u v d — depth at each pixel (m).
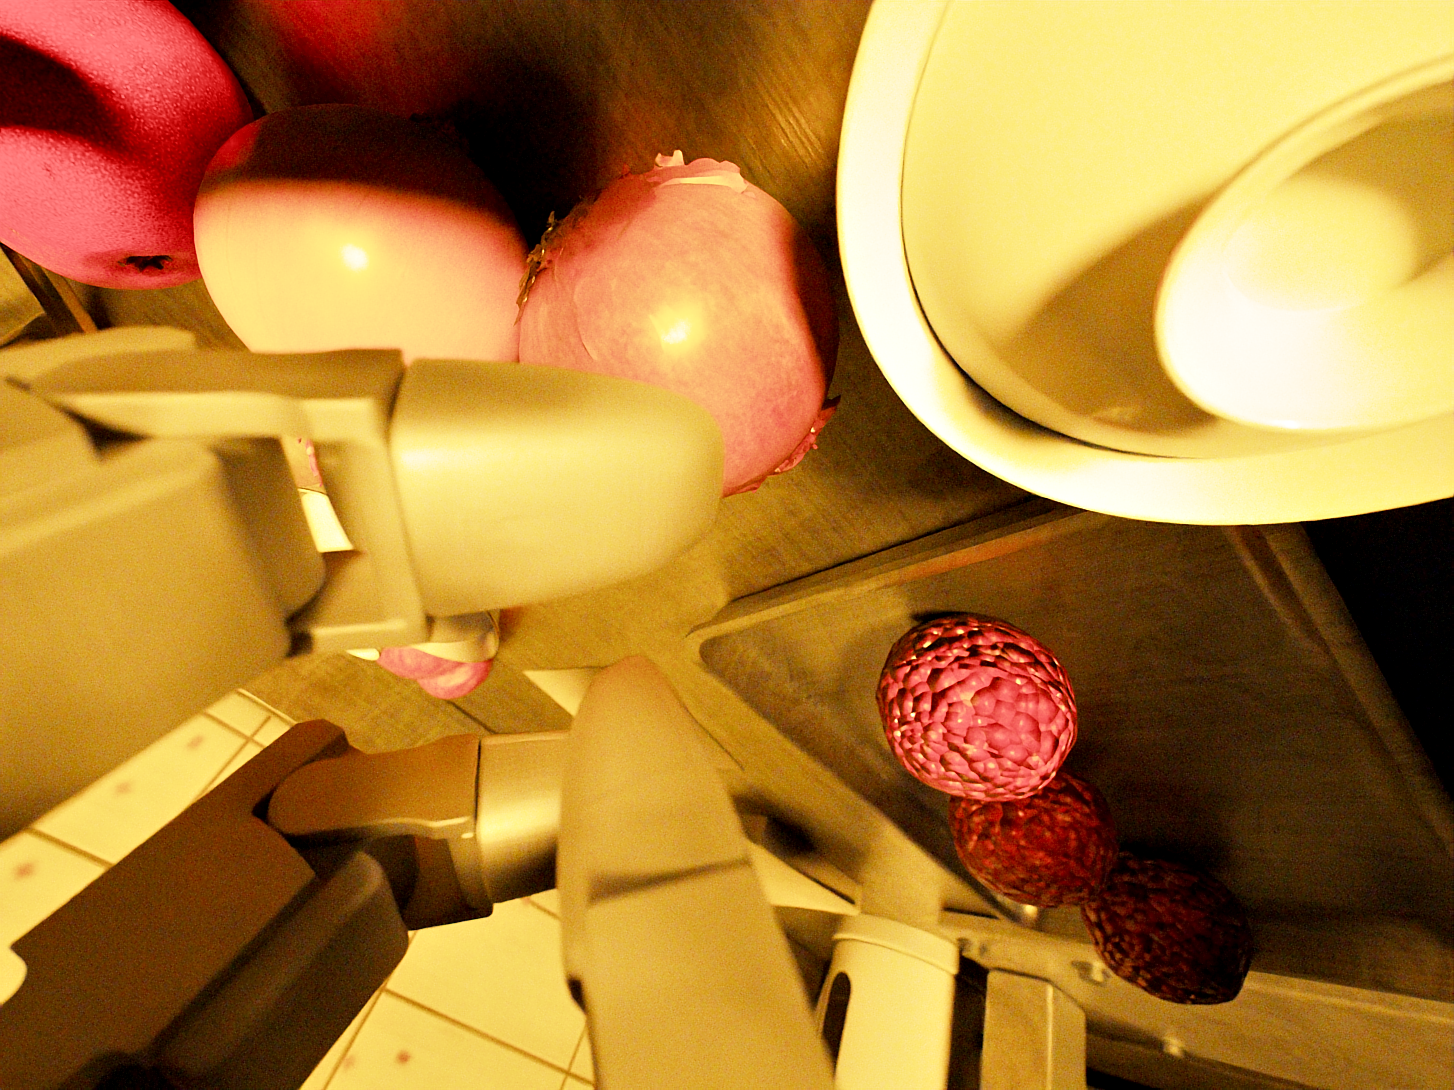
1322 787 0.219
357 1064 0.464
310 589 0.062
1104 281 0.069
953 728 0.188
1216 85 0.055
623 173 0.125
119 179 0.146
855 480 0.202
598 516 0.058
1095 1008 0.459
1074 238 0.068
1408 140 0.052
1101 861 0.235
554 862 0.088
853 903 0.494
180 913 0.069
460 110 0.161
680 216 0.110
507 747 0.091
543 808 0.085
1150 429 0.084
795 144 0.139
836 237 0.150
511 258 0.152
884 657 0.260
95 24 0.138
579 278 0.112
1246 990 0.338
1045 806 0.238
